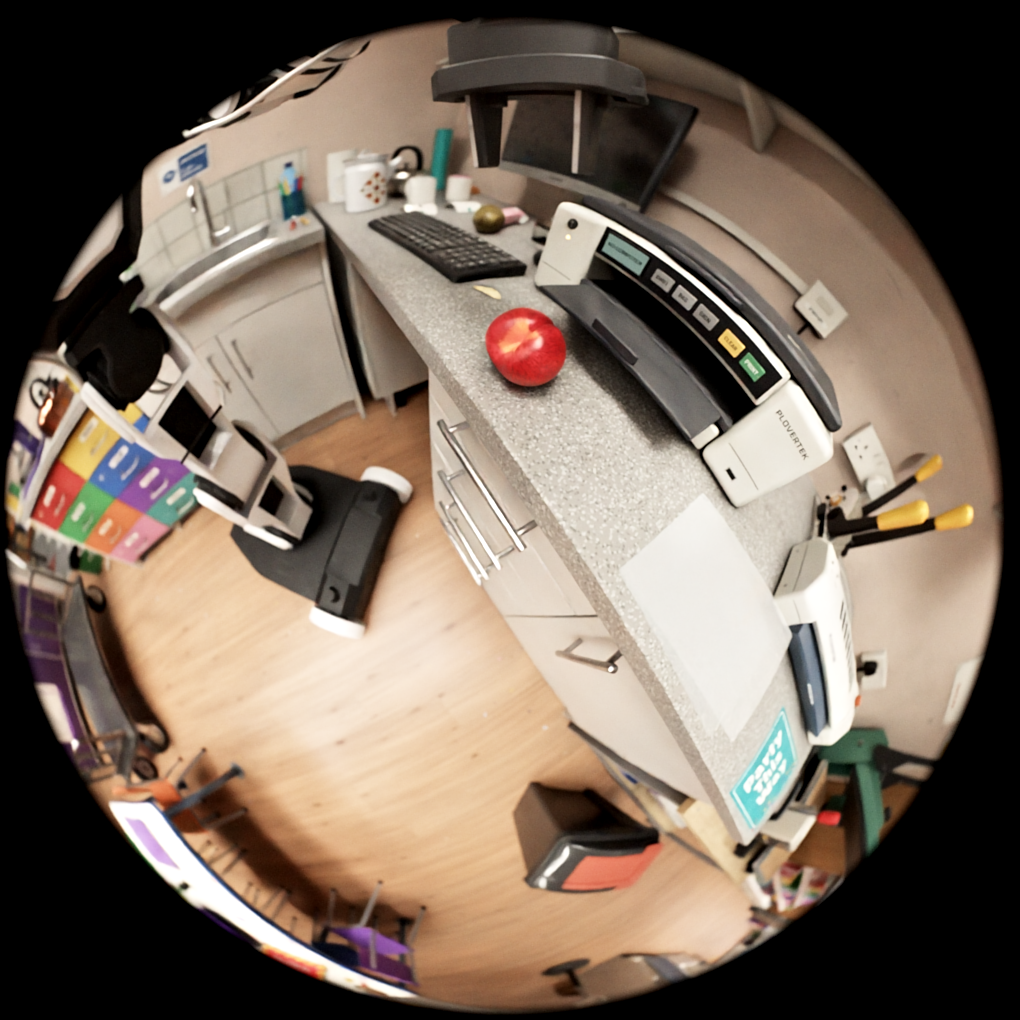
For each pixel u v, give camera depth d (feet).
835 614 0.581
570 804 2.280
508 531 1.084
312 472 3.026
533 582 1.572
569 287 0.861
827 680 0.559
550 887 1.077
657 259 0.622
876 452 0.682
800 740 0.619
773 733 0.619
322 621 2.454
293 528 2.304
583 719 2.348
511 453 0.782
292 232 1.207
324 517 2.895
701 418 0.739
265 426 2.792
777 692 0.690
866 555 0.930
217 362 1.635
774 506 1.010
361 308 2.227
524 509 1.211
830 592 0.591
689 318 0.678
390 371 3.292
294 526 2.316
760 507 0.971
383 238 1.189
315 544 2.776
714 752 0.576
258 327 1.719
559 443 0.821
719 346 0.648
